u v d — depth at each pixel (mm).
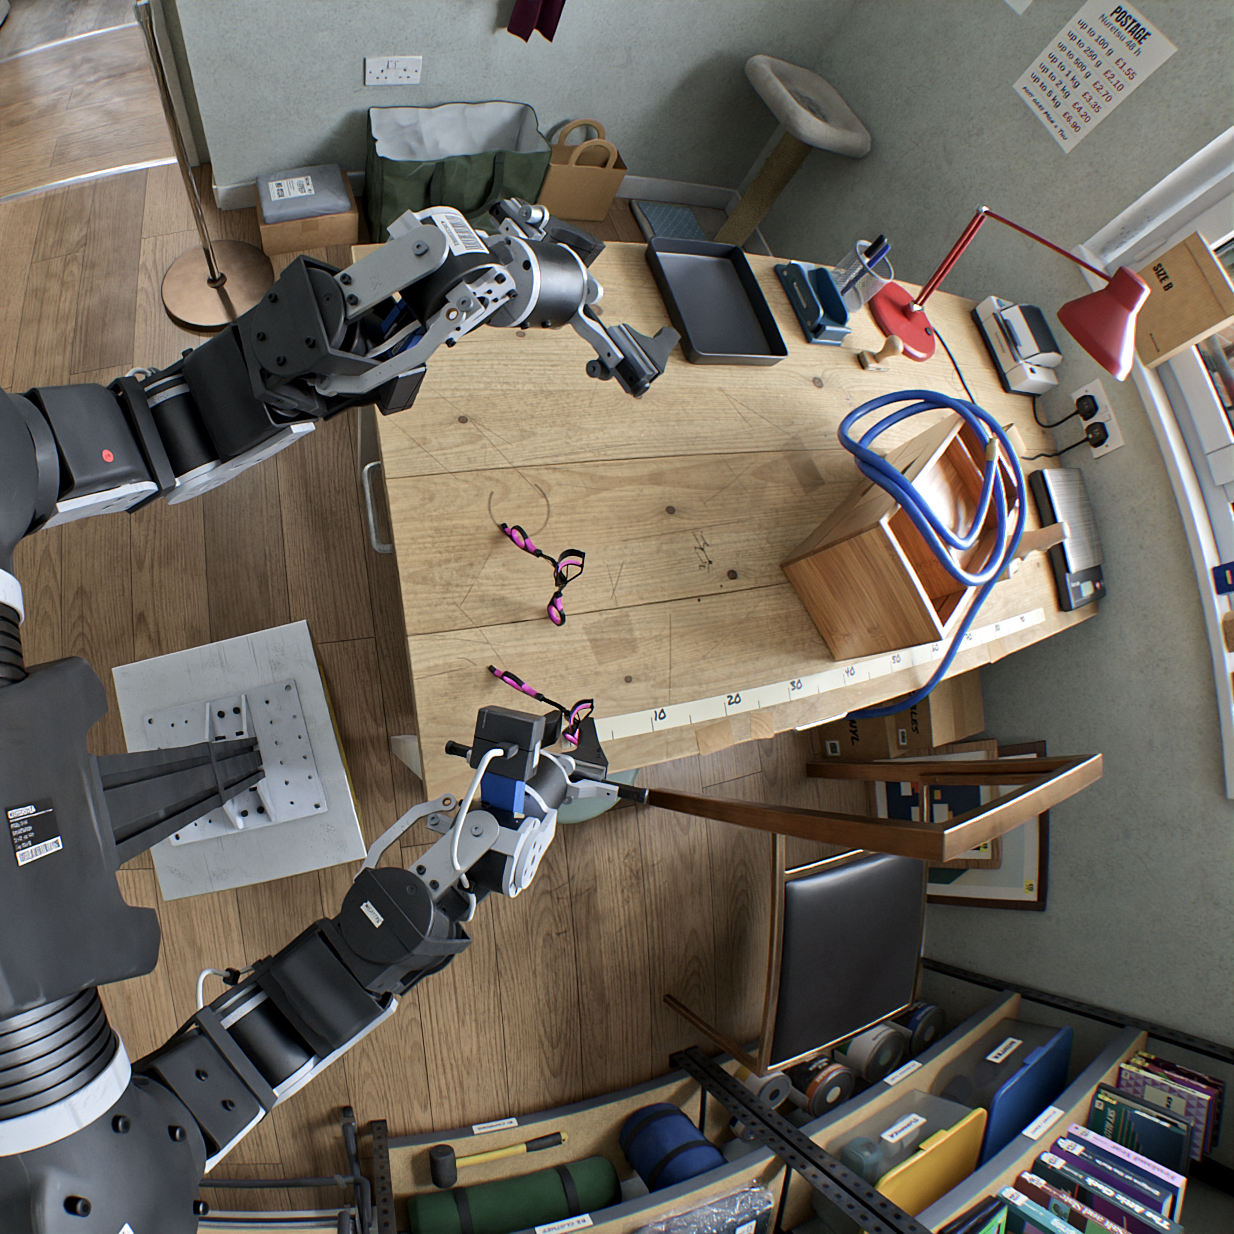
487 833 368
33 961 151
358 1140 1108
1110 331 338
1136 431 517
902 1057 974
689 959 1210
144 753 383
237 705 872
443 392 699
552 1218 823
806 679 623
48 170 1748
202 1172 201
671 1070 1137
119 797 320
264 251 1611
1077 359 629
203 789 503
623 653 631
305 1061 334
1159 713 487
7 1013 129
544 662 629
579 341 720
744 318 737
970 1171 439
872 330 752
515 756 379
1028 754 832
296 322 312
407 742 891
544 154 1308
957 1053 672
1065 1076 458
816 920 818
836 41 953
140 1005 1184
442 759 606
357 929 354
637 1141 915
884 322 740
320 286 306
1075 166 473
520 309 324
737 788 1306
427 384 701
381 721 1345
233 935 1231
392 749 1319
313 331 304
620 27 1100
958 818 507
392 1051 1169
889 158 978
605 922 1238
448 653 630
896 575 485
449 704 618
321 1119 1123
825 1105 855
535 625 637
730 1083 945
